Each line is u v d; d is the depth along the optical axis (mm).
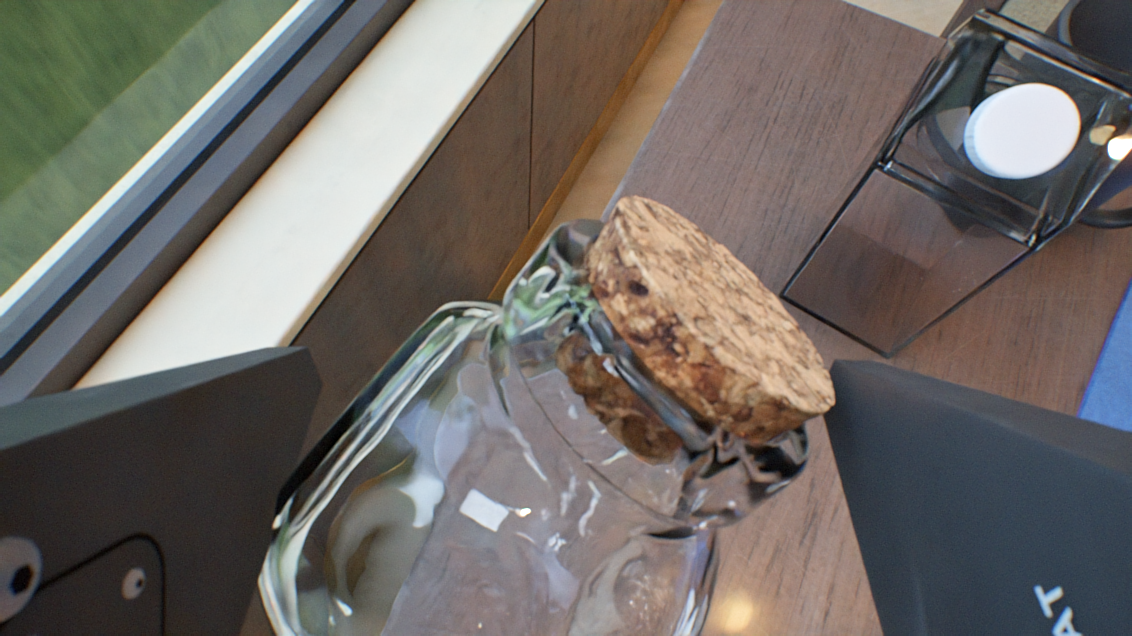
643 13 1257
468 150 761
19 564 53
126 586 68
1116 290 415
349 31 656
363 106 653
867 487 99
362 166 624
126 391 75
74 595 61
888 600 92
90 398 71
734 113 449
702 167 428
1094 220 415
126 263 535
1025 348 393
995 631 69
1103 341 399
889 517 92
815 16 494
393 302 750
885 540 93
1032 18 735
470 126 737
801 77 468
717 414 91
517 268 1197
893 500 91
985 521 71
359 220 600
